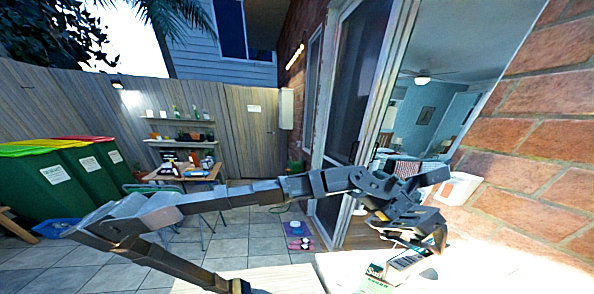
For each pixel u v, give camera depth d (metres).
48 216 2.078
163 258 0.317
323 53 1.544
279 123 3.293
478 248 0.553
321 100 1.775
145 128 3.276
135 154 3.542
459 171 0.582
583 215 0.367
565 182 0.382
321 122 1.910
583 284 0.373
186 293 0.609
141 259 0.285
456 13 1.887
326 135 1.931
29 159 1.724
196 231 2.277
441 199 0.599
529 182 0.434
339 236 1.979
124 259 1.794
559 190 0.391
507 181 0.472
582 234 0.368
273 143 3.757
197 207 0.249
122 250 0.261
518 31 2.157
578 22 0.348
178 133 3.299
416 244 0.288
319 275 0.779
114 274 1.627
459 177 0.537
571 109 0.366
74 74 2.699
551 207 0.405
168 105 3.099
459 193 0.544
